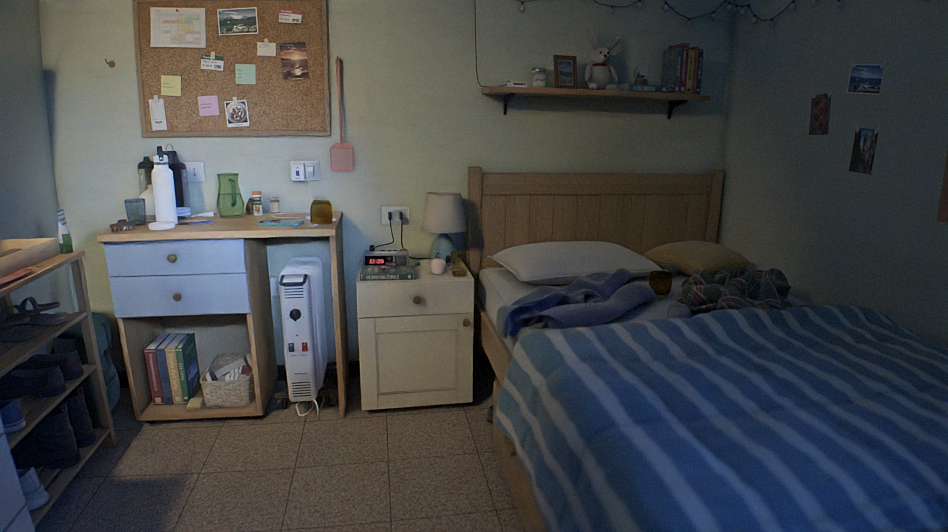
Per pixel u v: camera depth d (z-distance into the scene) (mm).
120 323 1911
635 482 859
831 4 1860
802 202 2086
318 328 2146
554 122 2397
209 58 2069
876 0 1665
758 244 2359
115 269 1842
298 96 2169
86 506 1560
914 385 1174
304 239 2328
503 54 2284
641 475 867
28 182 1891
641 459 900
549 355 1336
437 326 2122
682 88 2311
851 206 1847
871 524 774
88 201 2123
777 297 1806
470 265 2432
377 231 2377
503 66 2296
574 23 2303
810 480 838
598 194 2471
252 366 2044
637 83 2313
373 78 2214
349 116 2235
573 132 2424
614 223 2525
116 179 2124
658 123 2485
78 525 1476
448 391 2202
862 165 1788
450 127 2321
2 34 1684
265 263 2263
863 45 1740
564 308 1651
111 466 1770
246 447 1934
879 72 1687
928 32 1490
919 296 1589
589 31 2252
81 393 1716
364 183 2315
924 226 1563
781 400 1116
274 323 2397
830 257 1955
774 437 967
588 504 961
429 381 2182
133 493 1643
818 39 1941
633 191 2494
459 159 2362
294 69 2139
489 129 2353
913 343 1415
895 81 1629
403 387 2168
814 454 907
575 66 2267
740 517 767
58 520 1486
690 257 2243
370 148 2283
